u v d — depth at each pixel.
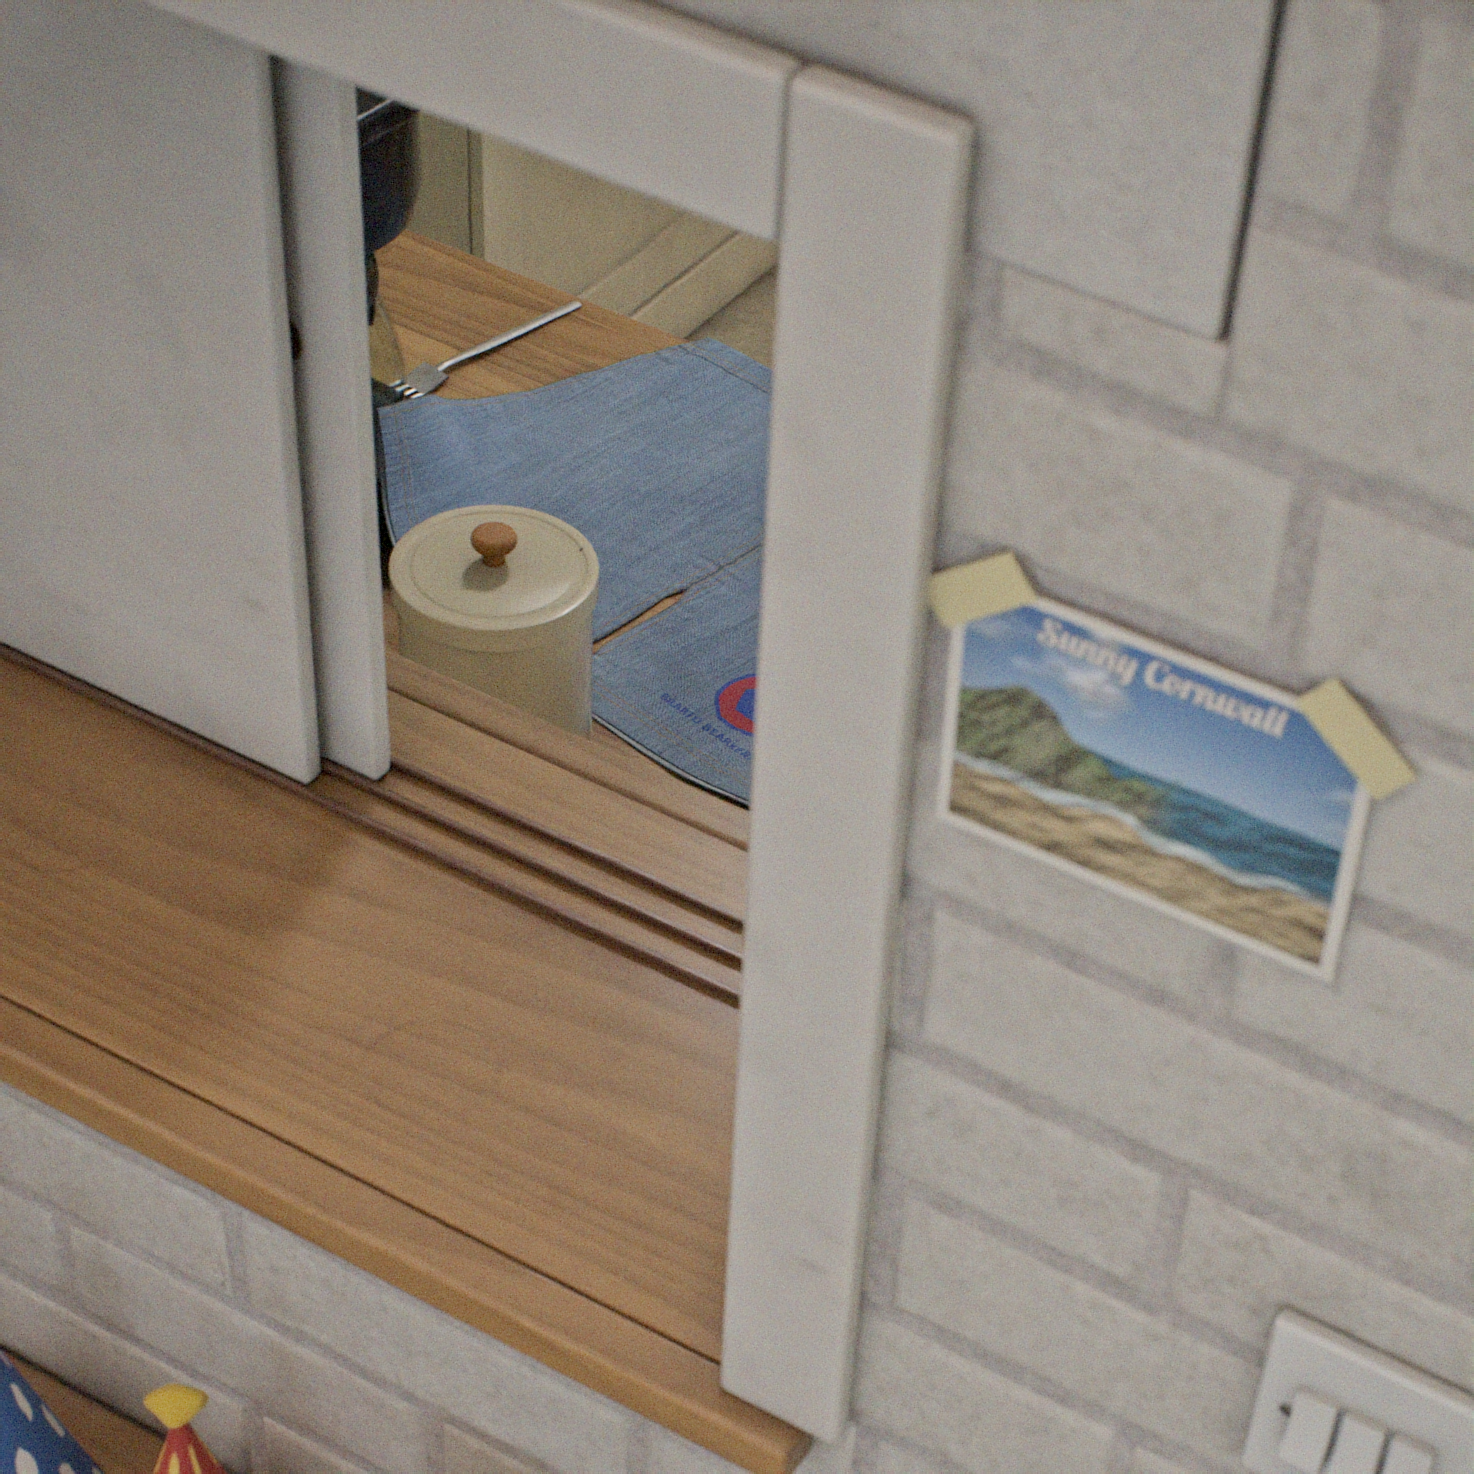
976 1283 1.226
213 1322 1.551
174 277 1.411
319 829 1.564
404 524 2.017
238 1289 1.524
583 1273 1.373
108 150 1.384
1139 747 1.015
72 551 1.566
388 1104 1.436
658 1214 1.401
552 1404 1.436
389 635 1.982
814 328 0.965
